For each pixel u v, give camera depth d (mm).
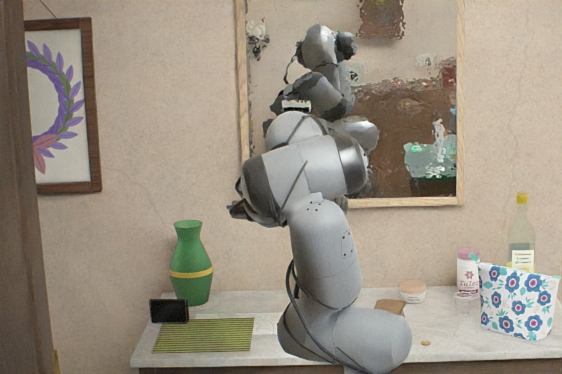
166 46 2831
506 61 2888
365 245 3010
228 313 2821
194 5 2805
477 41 2870
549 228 3023
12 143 1585
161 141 2901
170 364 2520
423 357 2546
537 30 2869
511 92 2912
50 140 2871
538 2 2848
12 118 1589
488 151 2954
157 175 2926
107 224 2957
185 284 2831
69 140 2874
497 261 3042
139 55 2834
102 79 2846
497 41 2872
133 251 2982
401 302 2838
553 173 2980
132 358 2519
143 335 2665
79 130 2868
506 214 3006
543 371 2588
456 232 3013
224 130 2902
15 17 1575
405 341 1955
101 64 2835
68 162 2891
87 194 2930
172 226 2968
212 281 3017
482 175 2972
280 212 1821
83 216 2947
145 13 2804
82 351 3056
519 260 2865
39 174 2895
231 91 2874
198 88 2867
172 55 2839
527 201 2848
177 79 2857
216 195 2950
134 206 2947
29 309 1658
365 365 1956
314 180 1827
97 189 2904
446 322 2745
